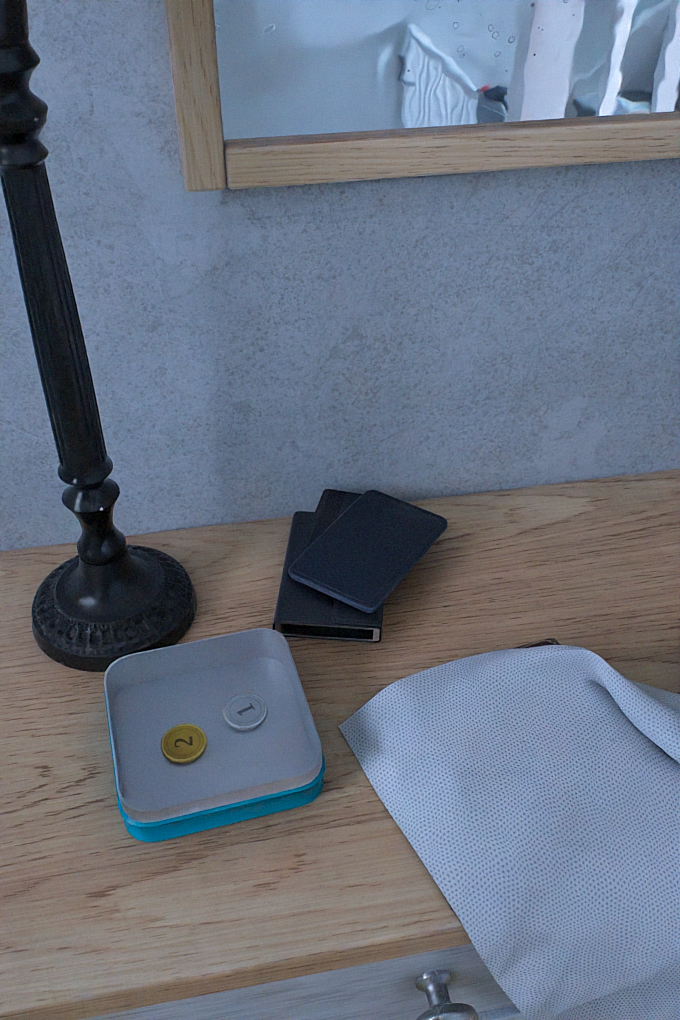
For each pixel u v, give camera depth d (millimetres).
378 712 509
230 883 448
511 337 604
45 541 638
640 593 598
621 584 605
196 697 530
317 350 583
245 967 419
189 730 509
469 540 637
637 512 660
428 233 547
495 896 437
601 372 635
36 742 510
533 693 508
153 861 457
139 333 553
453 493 680
